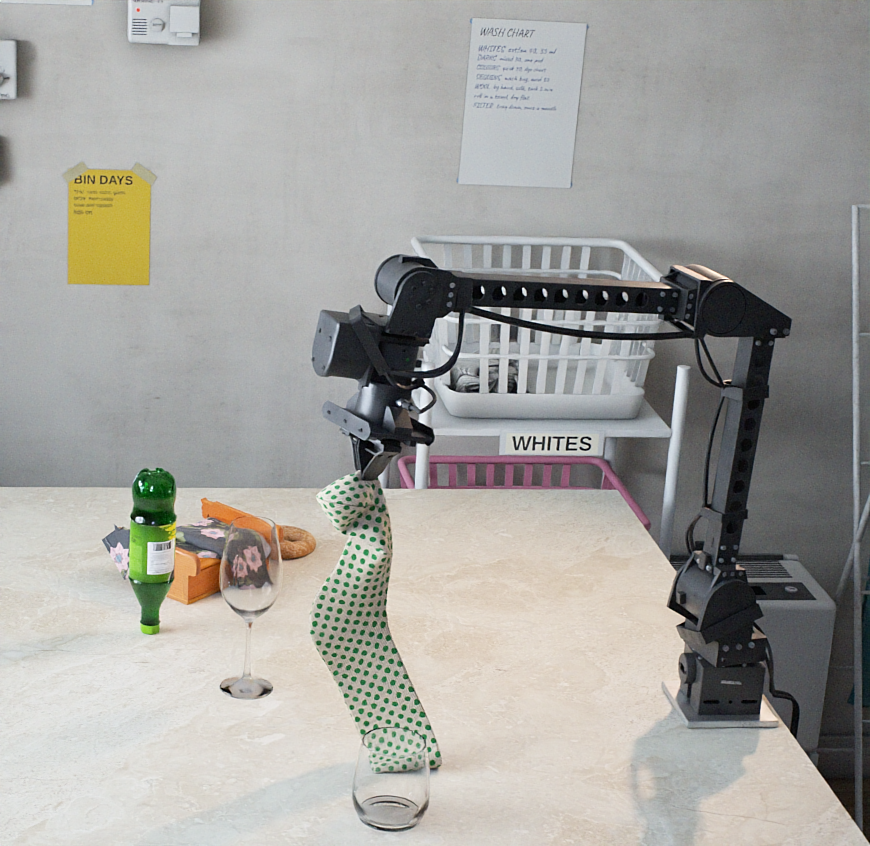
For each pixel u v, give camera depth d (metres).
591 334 2.378
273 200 3.720
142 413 3.826
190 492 3.350
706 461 2.570
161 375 3.805
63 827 2.312
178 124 3.656
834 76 3.757
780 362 3.930
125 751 2.490
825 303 3.900
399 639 2.837
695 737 2.594
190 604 2.919
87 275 3.727
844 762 4.220
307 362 3.828
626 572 3.106
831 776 4.228
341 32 3.634
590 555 3.165
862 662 3.818
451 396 3.479
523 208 3.775
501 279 2.351
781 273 3.871
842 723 4.205
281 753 2.503
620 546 3.207
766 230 3.840
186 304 3.766
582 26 3.675
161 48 3.609
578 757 2.528
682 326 2.478
